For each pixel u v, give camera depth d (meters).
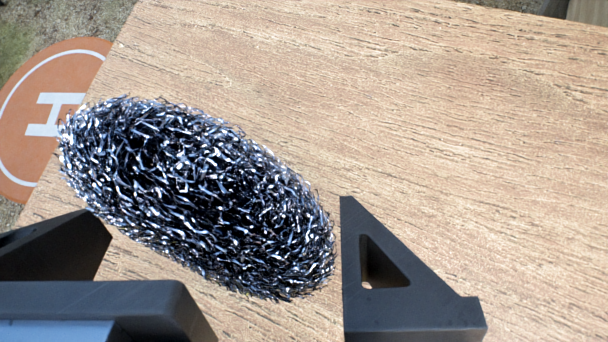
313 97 0.328
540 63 0.297
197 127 0.091
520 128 0.285
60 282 0.072
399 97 0.312
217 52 0.365
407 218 0.281
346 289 0.093
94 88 0.382
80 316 0.067
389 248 0.101
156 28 0.391
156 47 0.383
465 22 0.322
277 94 0.336
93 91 0.381
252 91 0.343
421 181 0.287
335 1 0.356
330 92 0.326
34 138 1.531
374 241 0.103
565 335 0.238
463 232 0.270
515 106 0.291
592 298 0.241
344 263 0.099
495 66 0.304
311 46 0.345
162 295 0.068
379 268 0.108
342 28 0.345
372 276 0.116
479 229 0.268
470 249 0.266
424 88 0.310
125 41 0.394
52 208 0.347
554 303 0.245
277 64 0.346
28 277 0.100
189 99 0.354
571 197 0.263
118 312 0.066
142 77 0.374
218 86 0.352
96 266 0.128
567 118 0.280
